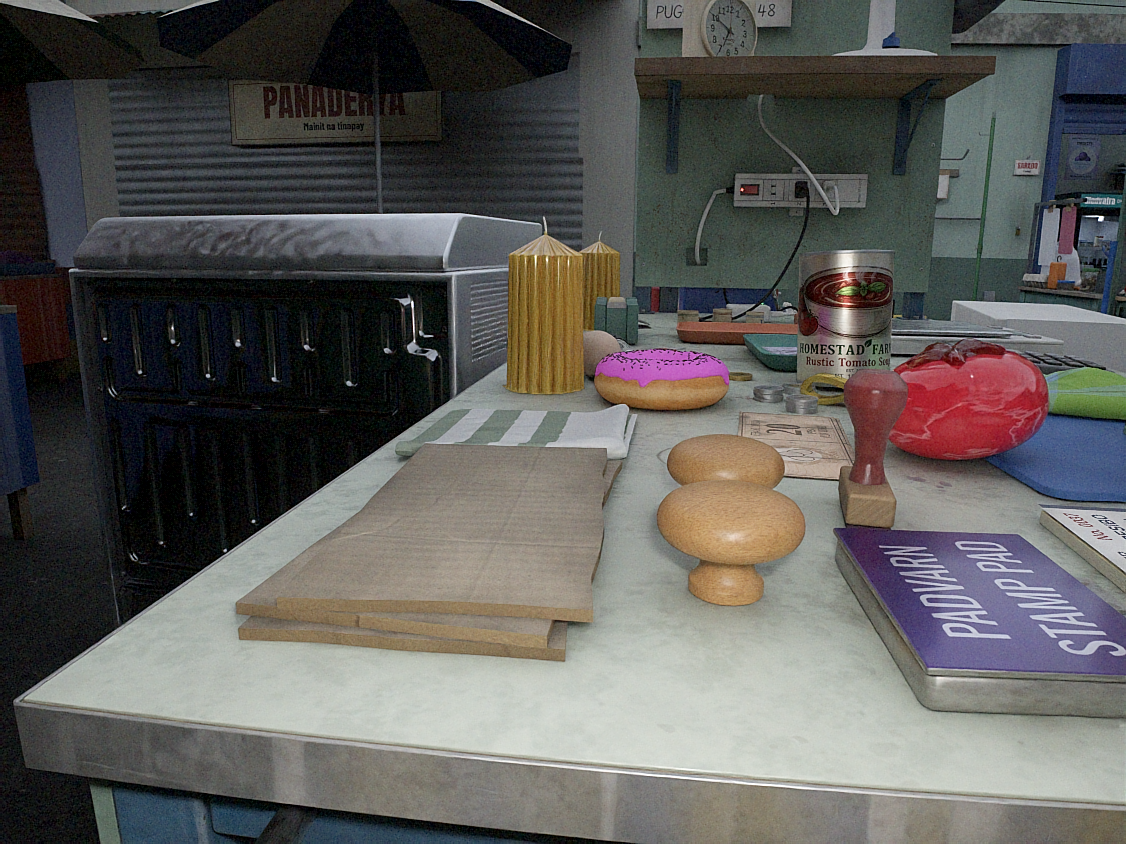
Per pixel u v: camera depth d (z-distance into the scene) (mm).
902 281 1336
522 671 214
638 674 213
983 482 394
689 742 183
